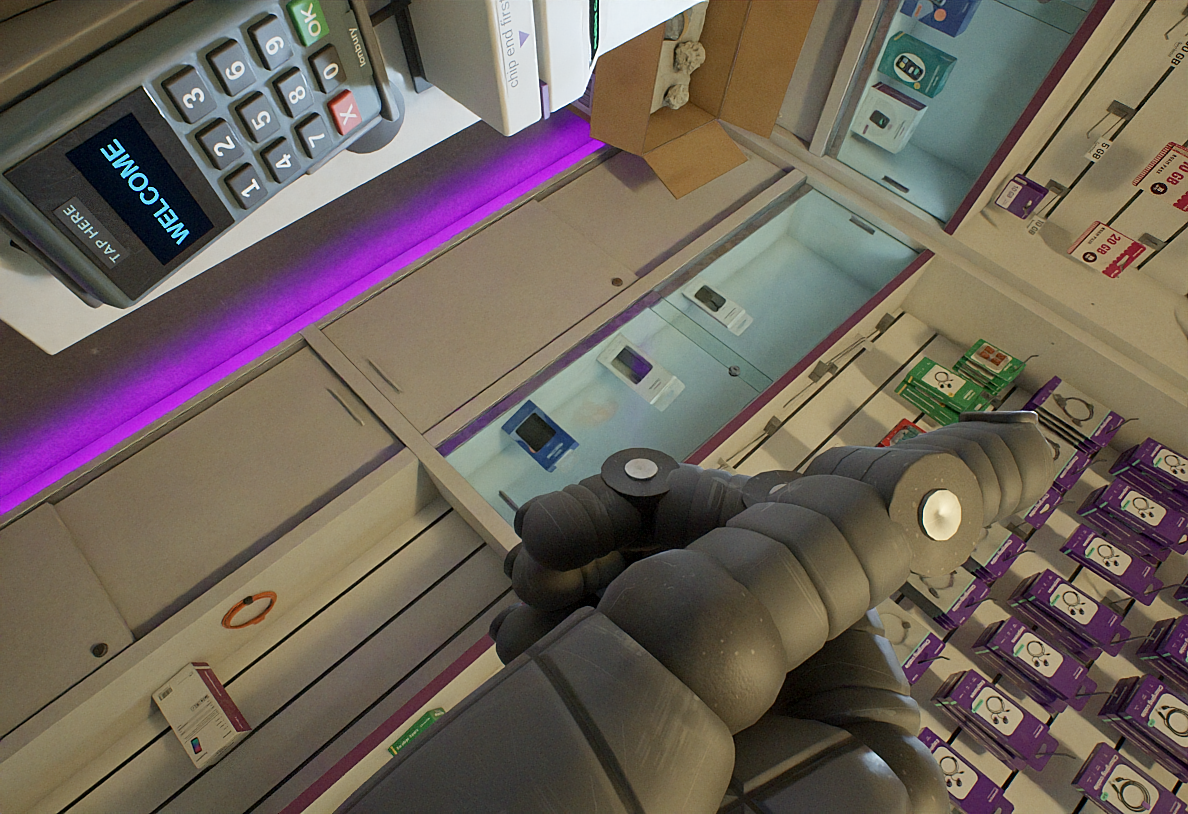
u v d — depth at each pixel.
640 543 0.119
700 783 0.062
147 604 1.177
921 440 0.094
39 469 1.329
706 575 0.072
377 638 1.335
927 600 1.268
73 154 0.210
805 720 0.074
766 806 0.065
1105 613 1.223
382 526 1.393
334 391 1.380
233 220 0.275
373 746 1.045
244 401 1.385
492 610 1.364
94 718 1.127
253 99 0.252
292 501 1.276
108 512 1.262
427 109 0.369
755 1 1.410
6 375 1.151
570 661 0.067
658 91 1.561
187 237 0.260
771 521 0.080
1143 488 1.429
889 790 0.068
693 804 0.061
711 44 1.543
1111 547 1.294
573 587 0.121
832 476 0.086
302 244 1.404
